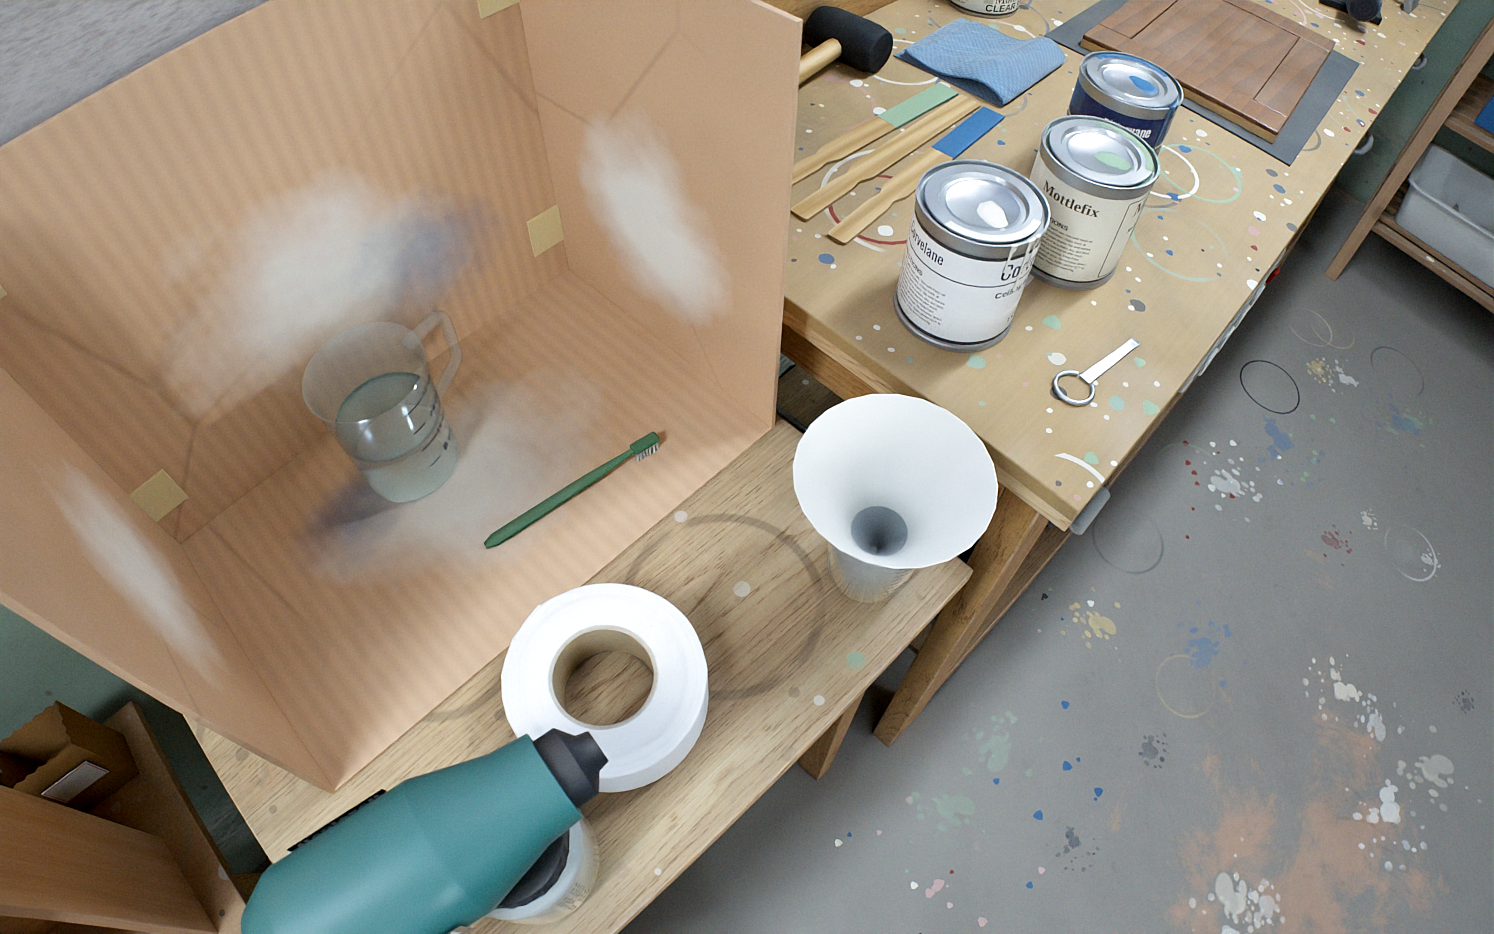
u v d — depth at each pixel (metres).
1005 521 0.765
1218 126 0.928
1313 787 1.349
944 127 0.888
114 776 0.740
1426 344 1.958
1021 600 1.563
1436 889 1.232
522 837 0.441
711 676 0.684
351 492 0.769
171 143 0.510
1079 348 0.721
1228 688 1.460
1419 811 1.311
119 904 0.569
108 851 0.615
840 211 0.812
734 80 0.534
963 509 0.630
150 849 0.690
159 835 0.735
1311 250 2.138
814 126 0.889
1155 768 1.384
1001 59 0.935
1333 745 1.390
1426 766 1.357
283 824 0.606
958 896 1.277
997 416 0.679
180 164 0.526
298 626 0.695
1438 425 1.808
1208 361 0.809
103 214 0.501
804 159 0.850
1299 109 0.963
